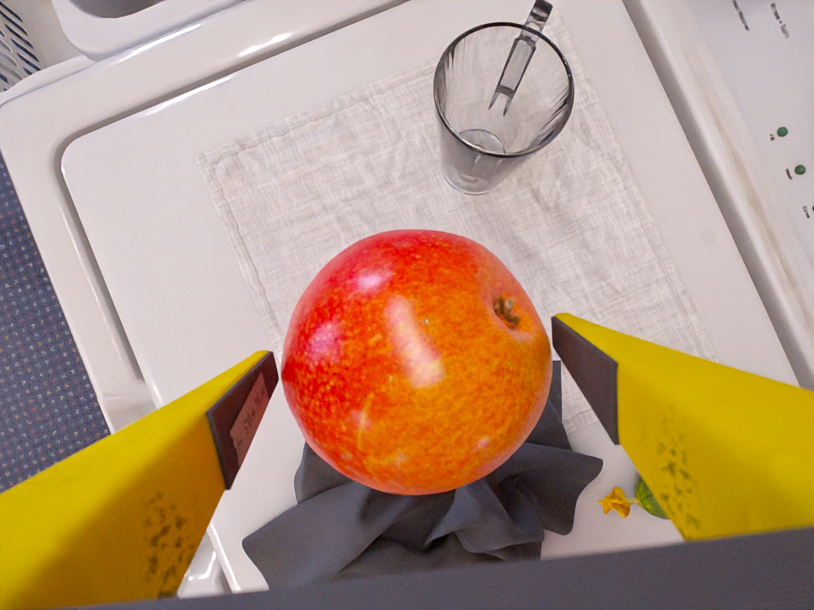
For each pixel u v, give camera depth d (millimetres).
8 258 1313
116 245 402
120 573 65
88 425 1295
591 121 411
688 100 421
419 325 111
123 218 403
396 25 415
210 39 415
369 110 409
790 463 53
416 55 413
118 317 415
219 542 393
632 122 413
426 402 108
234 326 399
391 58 412
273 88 410
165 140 406
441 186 406
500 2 416
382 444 112
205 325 399
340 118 408
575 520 396
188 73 413
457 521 340
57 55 1140
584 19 417
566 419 399
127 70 412
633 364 88
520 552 374
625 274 405
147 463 75
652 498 364
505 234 405
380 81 410
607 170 409
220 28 415
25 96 411
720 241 410
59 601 54
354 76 411
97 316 402
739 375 76
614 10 419
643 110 414
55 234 405
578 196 407
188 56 414
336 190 405
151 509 73
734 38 390
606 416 99
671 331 403
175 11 461
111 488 67
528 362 117
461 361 109
